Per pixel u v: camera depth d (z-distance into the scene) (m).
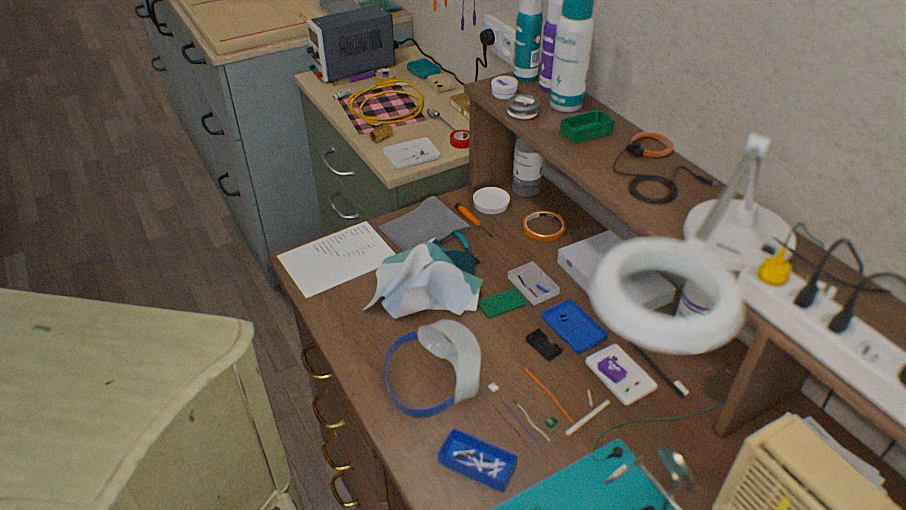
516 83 1.362
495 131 1.503
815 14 0.945
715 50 1.113
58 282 2.473
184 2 2.018
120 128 3.277
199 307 2.374
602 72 1.374
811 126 1.008
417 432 1.100
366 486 1.474
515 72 1.421
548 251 1.431
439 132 1.675
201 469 1.172
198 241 2.642
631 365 1.197
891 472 1.042
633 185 1.141
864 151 0.950
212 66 1.881
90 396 1.047
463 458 1.059
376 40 1.860
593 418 1.118
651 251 0.685
